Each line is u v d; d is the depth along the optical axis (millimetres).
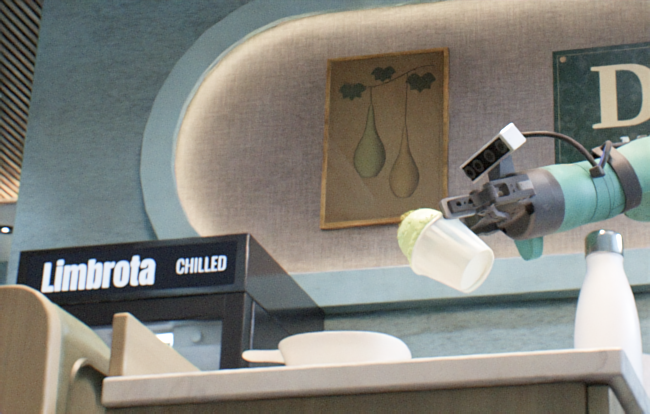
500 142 1950
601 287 1944
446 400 1459
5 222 8503
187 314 4196
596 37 4980
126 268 4297
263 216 4983
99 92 5319
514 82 4979
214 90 5216
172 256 4281
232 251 4246
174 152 5098
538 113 4916
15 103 7490
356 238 4879
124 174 5165
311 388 1485
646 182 2024
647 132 4779
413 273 4728
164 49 5332
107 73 5344
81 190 5176
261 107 5149
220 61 5257
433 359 1471
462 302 4701
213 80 5233
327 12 5191
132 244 4324
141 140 5204
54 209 5169
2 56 7071
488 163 1977
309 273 4804
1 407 1503
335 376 1485
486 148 1969
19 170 8111
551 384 1443
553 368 1441
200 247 4273
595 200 1987
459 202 1867
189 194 5075
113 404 1526
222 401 1510
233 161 5089
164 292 4242
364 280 4754
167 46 5334
